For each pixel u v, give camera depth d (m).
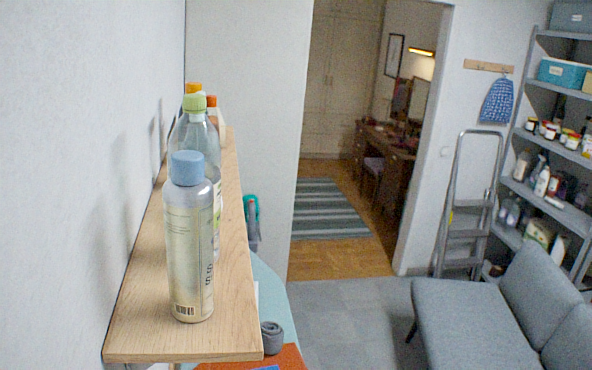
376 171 3.809
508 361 1.575
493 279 2.744
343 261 3.091
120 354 0.424
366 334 2.340
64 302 0.325
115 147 0.521
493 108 2.427
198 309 0.478
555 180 2.321
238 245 0.670
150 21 0.745
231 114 1.674
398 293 2.742
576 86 2.105
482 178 2.729
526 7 2.276
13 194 0.239
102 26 0.430
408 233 2.793
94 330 0.407
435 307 1.949
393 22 4.449
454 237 2.649
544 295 1.652
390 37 4.511
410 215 2.763
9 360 0.222
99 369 0.414
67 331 0.326
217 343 0.458
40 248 0.280
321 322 2.423
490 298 2.008
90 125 0.408
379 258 3.163
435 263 2.969
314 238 3.380
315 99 4.956
